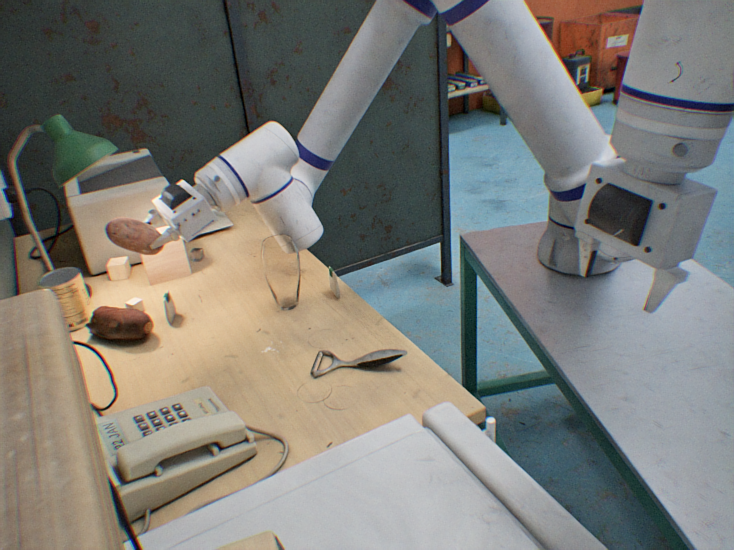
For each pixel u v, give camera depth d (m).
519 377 1.963
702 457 0.943
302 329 1.204
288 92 2.087
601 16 5.522
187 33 1.863
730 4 0.473
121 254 1.484
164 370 1.126
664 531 0.886
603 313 1.304
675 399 1.059
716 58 0.486
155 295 1.377
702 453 0.950
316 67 2.100
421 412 0.968
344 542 0.668
